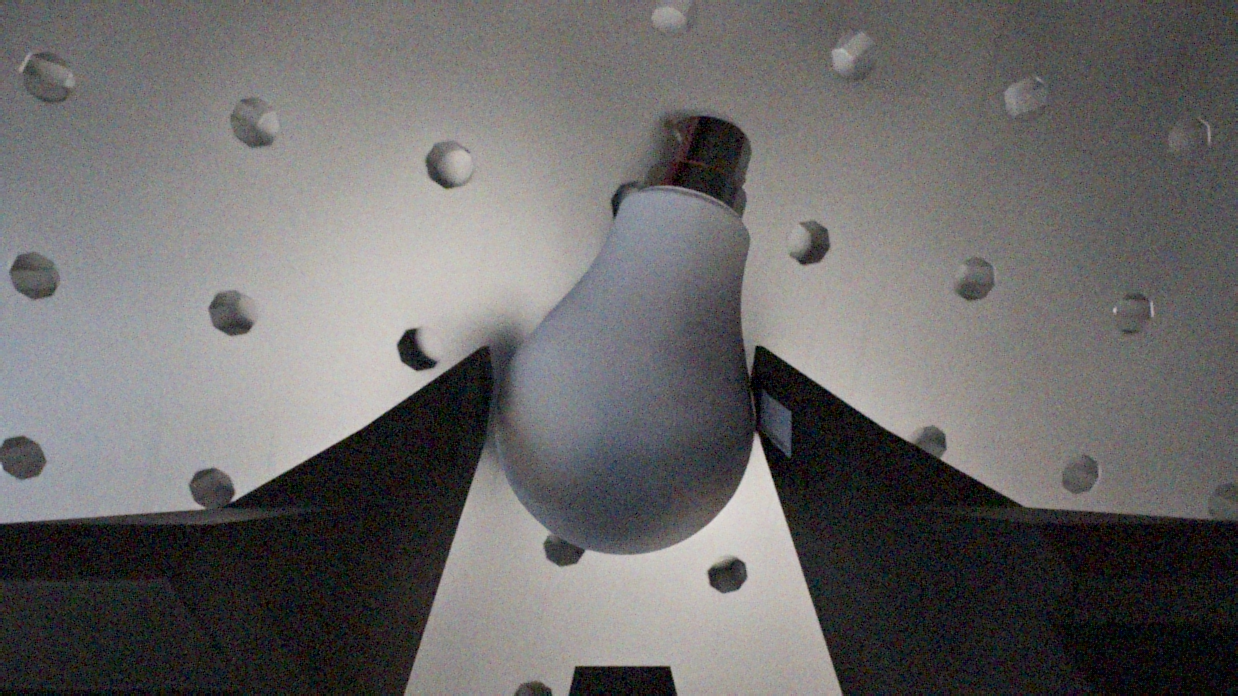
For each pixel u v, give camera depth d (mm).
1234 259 167
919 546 69
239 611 56
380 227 152
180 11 142
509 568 168
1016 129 158
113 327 152
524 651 172
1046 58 156
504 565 168
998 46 155
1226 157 163
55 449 156
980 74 155
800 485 102
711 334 116
